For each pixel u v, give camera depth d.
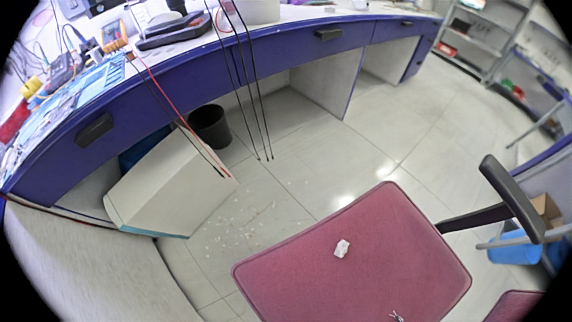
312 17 0.408
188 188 0.575
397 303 0.236
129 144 0.346
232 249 0.720
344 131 1.123
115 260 0.365
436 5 1.672
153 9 0.469
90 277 0.228
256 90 1.253
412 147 1.047
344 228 0.341
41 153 0.171
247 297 0.268
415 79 1.551
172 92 0.341
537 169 0.518
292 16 0.414
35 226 0.158
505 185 0.180
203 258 0.684
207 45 0.307
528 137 1.125
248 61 0.409
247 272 0.296
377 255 0.304
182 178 0.525
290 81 1.333
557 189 0.405
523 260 0.342
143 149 0.958
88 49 0.368
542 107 1.159
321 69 0.994
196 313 0.470
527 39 0.889
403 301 0.237
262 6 0.320
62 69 0.278
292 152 1.032
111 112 0.266
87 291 0.185
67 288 0.139
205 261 0.677
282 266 0.300
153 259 0.554
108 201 0.414
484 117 1.264
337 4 0.594
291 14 0.432
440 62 1.924
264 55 0.423
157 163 0.508
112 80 0.238
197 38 0.331
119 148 0.330
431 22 0.843
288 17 0.406
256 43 0.380
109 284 0.268
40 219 0.184
